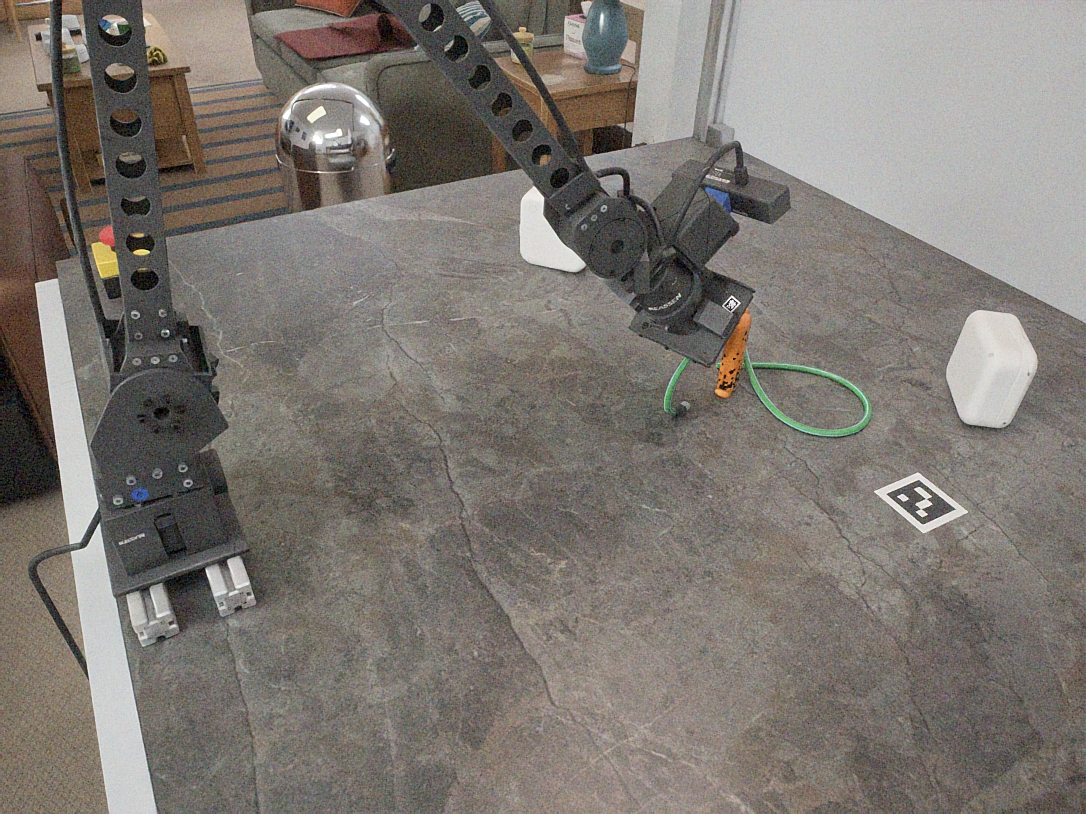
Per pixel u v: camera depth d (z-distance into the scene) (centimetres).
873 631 67.4
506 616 67.9
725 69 151.3
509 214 130.6
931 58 116.0
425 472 81.8
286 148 228.7
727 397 92.8
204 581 70.1
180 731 59.0
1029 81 104.8
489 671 63.7
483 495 79.3
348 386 93.0
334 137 224.7
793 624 67.8
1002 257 115.5
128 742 58.5
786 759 58.3
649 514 77.7
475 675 63.4
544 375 95.5
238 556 68.6
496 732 59.6
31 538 181.1
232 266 115.1
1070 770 57.8
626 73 272.3
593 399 92.0
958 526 77.2
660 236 70.8
